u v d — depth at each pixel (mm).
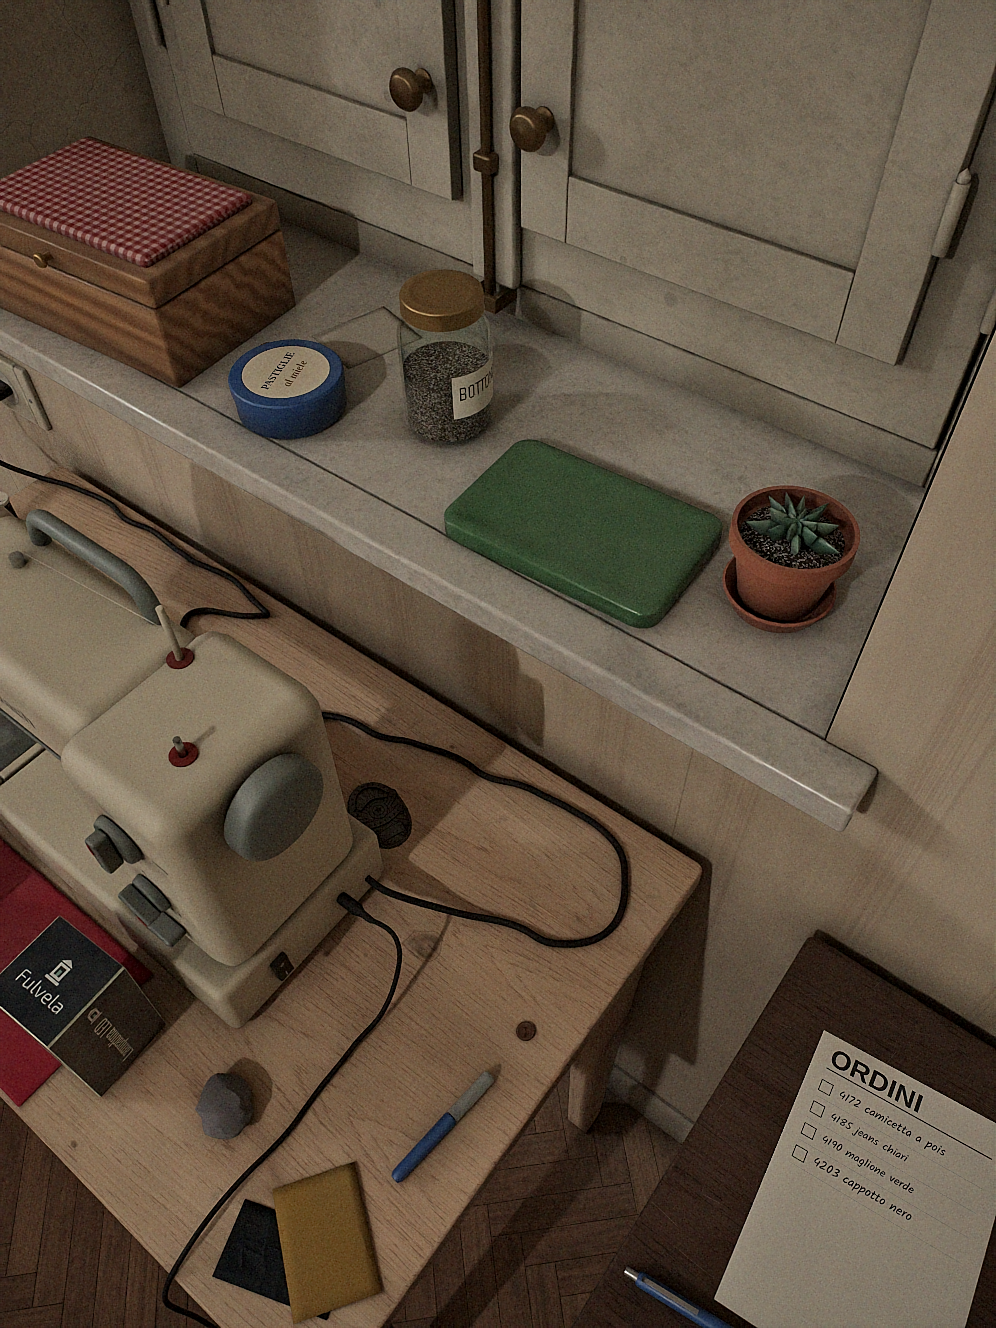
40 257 916
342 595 1018
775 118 723
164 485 1117
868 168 706
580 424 918
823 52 676
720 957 1009
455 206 977
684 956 1059
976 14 605
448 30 845
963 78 630
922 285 729
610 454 891
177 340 929
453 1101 764
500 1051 787
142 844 617
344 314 1034
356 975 826
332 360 919
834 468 876
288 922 777
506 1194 1392
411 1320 1303
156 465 1096
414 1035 795
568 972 826
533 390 950
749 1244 702
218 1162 739
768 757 690
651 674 736
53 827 830
